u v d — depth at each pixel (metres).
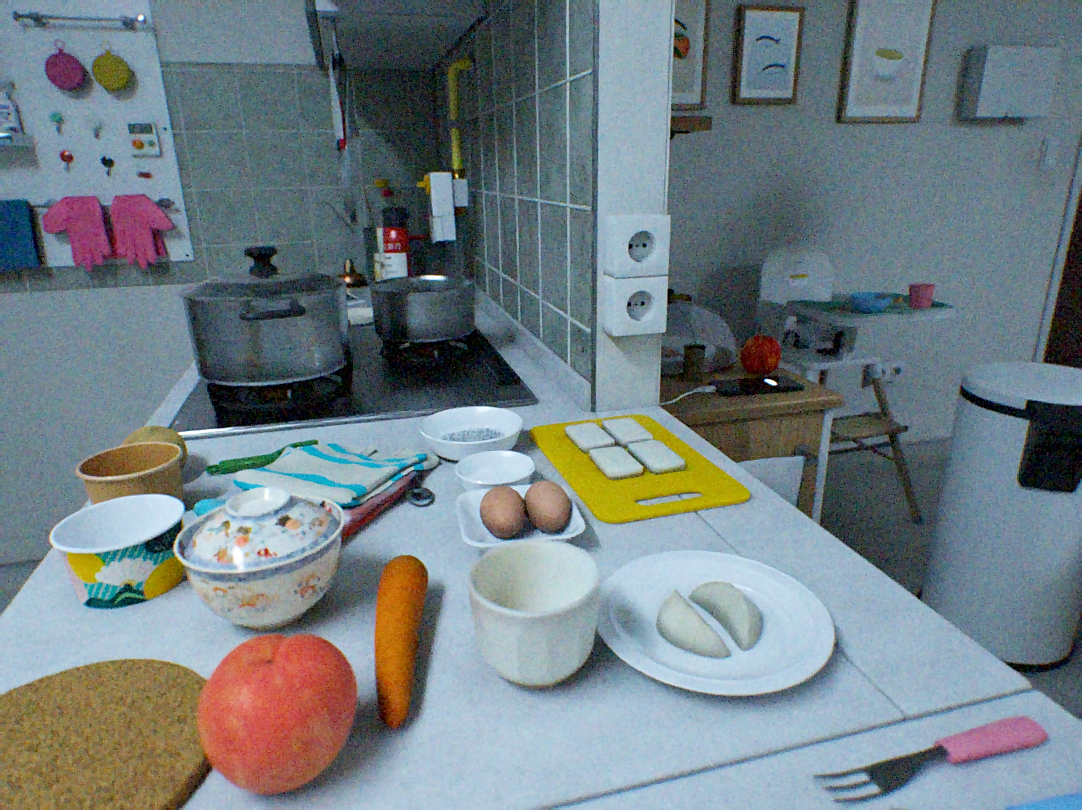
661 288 0.911
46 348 2.118
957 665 0.482
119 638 0.524
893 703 0.453
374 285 1.227
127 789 0.384
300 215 2.188
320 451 0.810
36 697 0.452
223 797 0.390
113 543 0.619
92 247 1.998
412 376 1.139
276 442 0.895
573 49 0.915
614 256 0.883
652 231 0.884
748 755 0.413
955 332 3.003
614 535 0.658
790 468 1.185
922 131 2.665
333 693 0.384
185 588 0.586
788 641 0.497
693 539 0.649
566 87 0.958
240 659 0.388
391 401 1.019
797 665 0.459
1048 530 1.607
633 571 0.568
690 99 2.377
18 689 0.460
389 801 0.386
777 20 2.371
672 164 2.450
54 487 2.245
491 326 1.521
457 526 0.679
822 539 0.645
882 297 2.162
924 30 2.521
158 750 0.409
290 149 2.124
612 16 0.832
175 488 0.688
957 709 0.445
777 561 0.611
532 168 1.169
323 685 0.381
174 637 0.524
